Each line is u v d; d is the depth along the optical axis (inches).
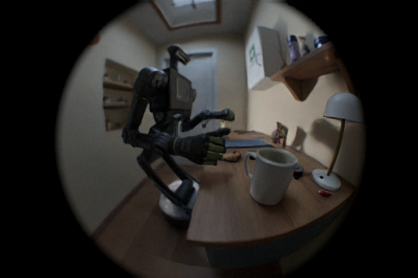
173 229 24.45
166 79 14.81
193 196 31.08
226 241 3.57
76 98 10.16
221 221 4.92
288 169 4.52
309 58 5.47
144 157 24.48
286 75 12.13
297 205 4.79
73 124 10.71
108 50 14.96
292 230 3.19
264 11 11.89
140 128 46.15
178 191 27.53
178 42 43.32
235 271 10.87
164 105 17.30
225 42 42.24
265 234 3.54
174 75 16.68
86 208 10.82
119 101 34.84
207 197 7.08
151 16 18.49
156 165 61.78
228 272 10.83
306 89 11.78
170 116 20.01
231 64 46.93
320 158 9.85
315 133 11.16
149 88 13.20
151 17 19.15
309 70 7.77
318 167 8.62
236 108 54.62
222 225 4.63
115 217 21.21
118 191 27.82
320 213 3.17
